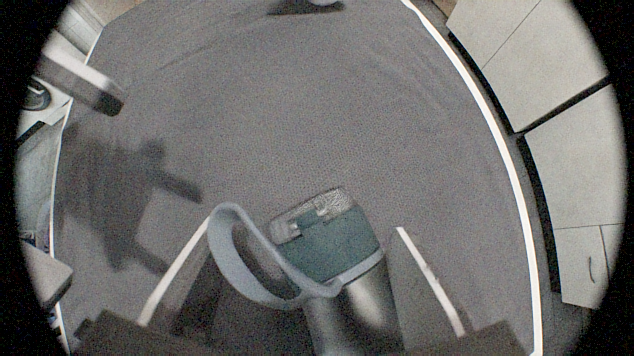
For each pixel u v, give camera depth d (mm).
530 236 146
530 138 823
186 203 151
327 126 167
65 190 150
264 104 172
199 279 56
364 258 95
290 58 185
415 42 196
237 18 204
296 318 133
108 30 228
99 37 226
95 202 148
